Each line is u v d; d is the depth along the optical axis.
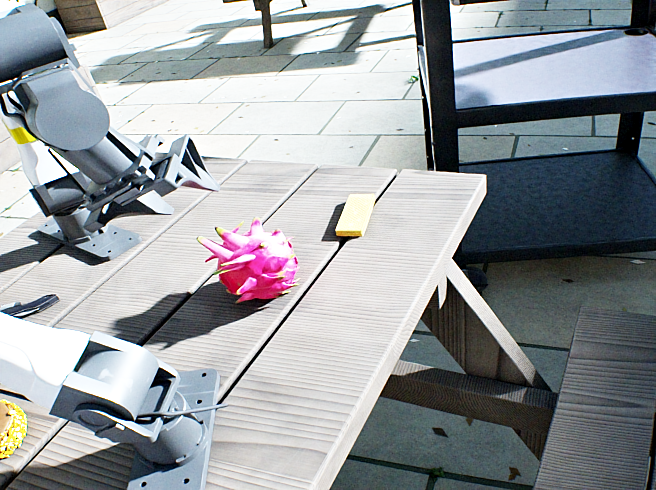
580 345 0.968
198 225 0.935
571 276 1.743
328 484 0.557
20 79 0.512
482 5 4.429
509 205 1.776
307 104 3.208
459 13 4.315
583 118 2.592
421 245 0.803
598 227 1.622
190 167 0.618
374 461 1.329
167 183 0.543
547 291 1.705
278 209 0.941
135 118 3.425
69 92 0.457
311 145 2.766
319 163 2.599
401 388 1.047
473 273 1.672
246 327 0.716
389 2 4.900
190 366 0.675
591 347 0.961
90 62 4.722
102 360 0.503
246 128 3.053
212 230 0.916
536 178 1.881
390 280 0.750
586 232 1.612
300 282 0.774
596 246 1.567
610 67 1.417
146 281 0.828
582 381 0.907
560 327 1.581
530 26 3.832
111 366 0.498
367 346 0.659
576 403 0.875
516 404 0.946
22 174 2.997
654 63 1.407
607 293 1.661
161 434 0.520
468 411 1.015
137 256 0.885
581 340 0.976
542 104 1.286
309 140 2.816
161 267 0.851
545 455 0.812
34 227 1.011
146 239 0.922
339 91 3.300
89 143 0.478
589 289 1.686
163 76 4.048
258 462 0.555
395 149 2.603
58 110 0.457
